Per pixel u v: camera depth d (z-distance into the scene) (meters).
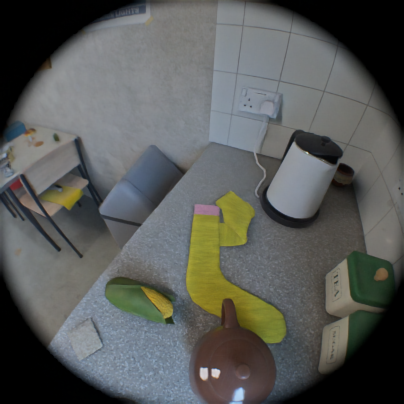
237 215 0.517
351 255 0.338
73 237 1.493
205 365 0.226
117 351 0.303
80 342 0.299
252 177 0.674
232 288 0.391
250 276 0.418
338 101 0.543
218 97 0.702
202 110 0.773
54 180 1.044
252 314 0.355
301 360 0.301
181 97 0.770
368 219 0.508
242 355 0.222
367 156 0.606
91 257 1.381
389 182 0.446
